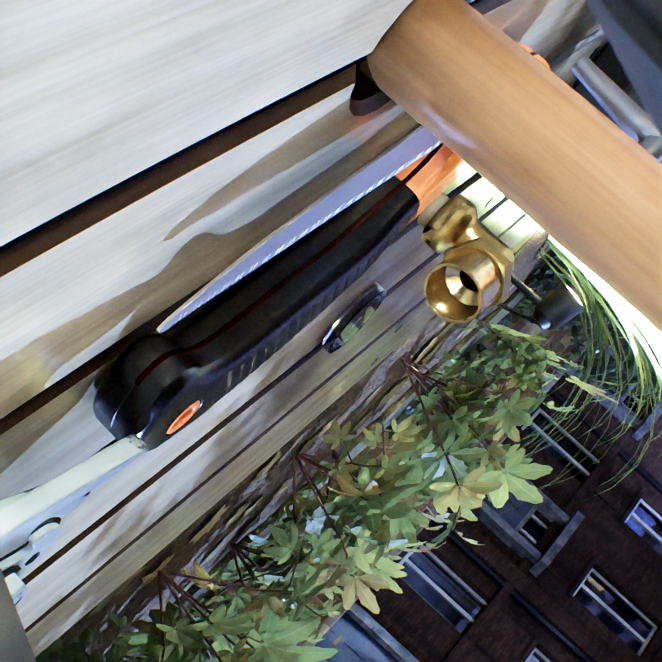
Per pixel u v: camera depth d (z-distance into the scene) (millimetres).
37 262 259
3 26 183
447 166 432
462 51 339
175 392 344
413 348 1935
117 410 350
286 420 712
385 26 329
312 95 329
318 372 674
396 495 1576
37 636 584
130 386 345
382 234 422
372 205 424
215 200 323
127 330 345
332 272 407
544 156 334
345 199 377
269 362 544
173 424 366
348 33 310
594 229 333
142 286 327
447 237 559
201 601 2093
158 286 338
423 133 394
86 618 1331
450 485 1718
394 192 435
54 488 318
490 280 535
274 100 303
